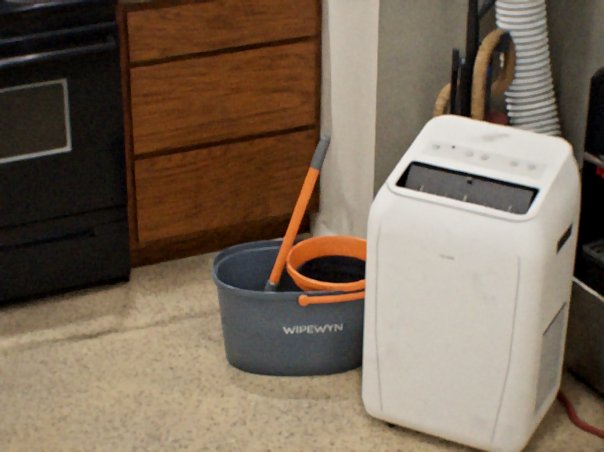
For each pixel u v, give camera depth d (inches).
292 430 137.85
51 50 144.34
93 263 158.04
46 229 153.66
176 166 159.34
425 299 127.77
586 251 136.67
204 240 169.50
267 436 136.93
